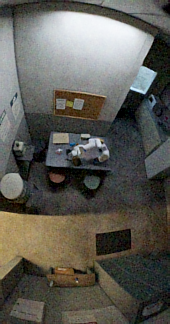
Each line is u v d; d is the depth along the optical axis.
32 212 2.346
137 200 2.891
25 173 2.463
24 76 1.361
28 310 0.488
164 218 2.747
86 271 1.904
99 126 2.367
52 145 2.344
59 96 1.722
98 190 2.854
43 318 0.452
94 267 1.962
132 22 0.704
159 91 3.320
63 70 1.351
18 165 2.002
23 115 1.965
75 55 1.164
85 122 2.273
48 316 0.518
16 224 2.138
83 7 0.601
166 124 3.195
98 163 2.347
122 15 0.649
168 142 2.484
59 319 0.492
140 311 0.416
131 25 0.743
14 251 1.829
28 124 2.276
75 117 2.125
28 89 1.570
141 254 2.212
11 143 1.618
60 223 2.359
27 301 0.662
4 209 1.362
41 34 0.868
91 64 1.277
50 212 2.429
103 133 2.558
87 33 0.901
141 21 0.663
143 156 3.576
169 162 2.406
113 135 3.711
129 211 2.726
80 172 2.981
